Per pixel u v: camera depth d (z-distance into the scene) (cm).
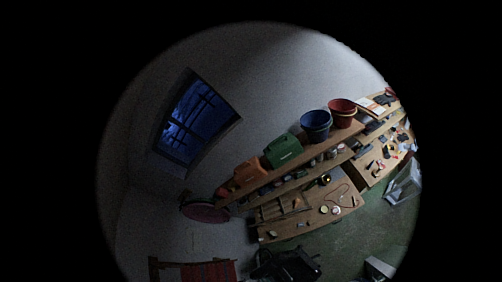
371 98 23.5
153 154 50.1
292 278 89.9
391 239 44.8
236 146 57.5
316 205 92.0
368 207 97.3
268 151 52.4
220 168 69.7
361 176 65.2
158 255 49.7
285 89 33.8
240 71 24.7
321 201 90.3
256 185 60.4
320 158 66.6
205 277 57.6
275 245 169.1
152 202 69.8
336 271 88.1
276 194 83.0
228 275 73.8
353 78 19.9
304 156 48.3
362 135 48.8
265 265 70.2
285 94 36.1
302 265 91.9
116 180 22.6
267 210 124.6
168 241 67.1
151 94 16.6
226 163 67.1
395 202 55.1
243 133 51.3
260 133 53.4
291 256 79.1
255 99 36.9
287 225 101.8
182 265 51.0
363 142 47.6
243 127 48.3
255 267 144.5
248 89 32.4
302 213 97.6
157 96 19.5
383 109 16.8
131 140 26.4
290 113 45.2
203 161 60.6
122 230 27.0
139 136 28.6
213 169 68.9
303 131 55.0
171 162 64.2
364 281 36.8
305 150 49.2
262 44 14.1
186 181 71.8
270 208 123.2
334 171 91.8
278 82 30.8
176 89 25.7
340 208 75.8
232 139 52.9
